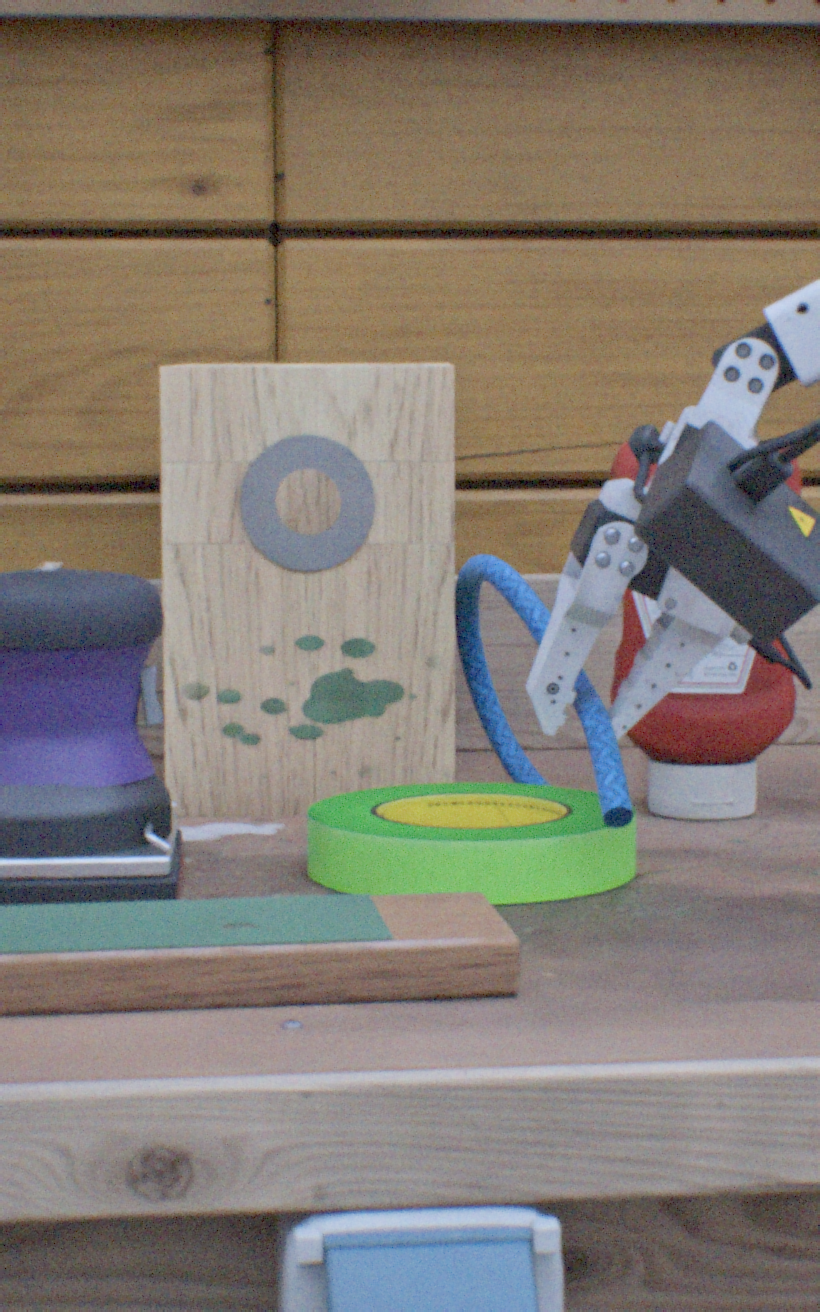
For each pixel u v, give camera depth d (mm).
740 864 1065
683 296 1367
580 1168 771
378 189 1343
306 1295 762
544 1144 769
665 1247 827
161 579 1346
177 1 1298
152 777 1025
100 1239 807
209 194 1334
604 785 990
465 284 1354
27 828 979
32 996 828
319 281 1345
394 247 1348
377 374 1155
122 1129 754
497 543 1371
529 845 989
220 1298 813
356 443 1158
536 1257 768
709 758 1159
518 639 1356
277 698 1171
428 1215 766
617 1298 827
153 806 1008
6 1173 752
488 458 1365
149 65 1323
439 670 1170
